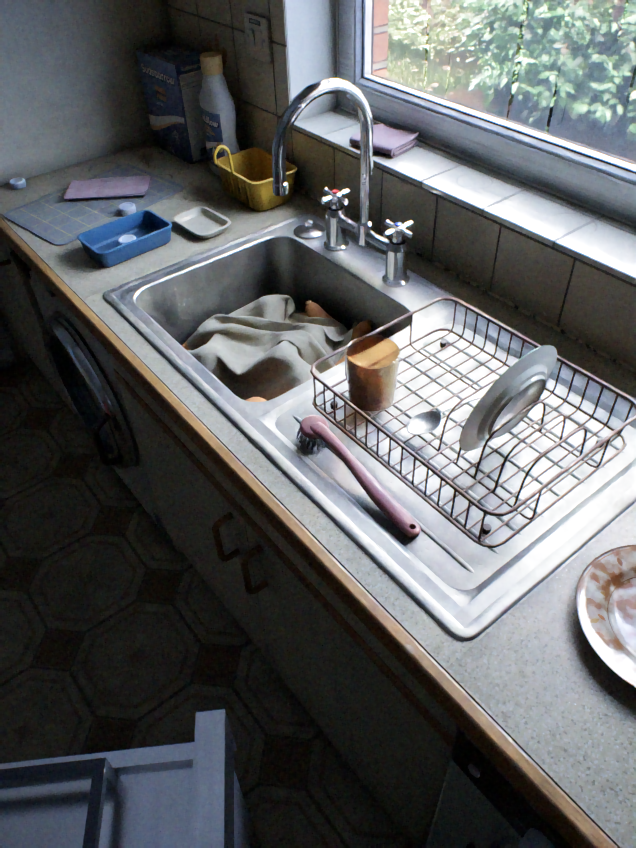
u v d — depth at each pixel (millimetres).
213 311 1433
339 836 1416
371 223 1272
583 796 633
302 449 979
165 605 1830
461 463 949
